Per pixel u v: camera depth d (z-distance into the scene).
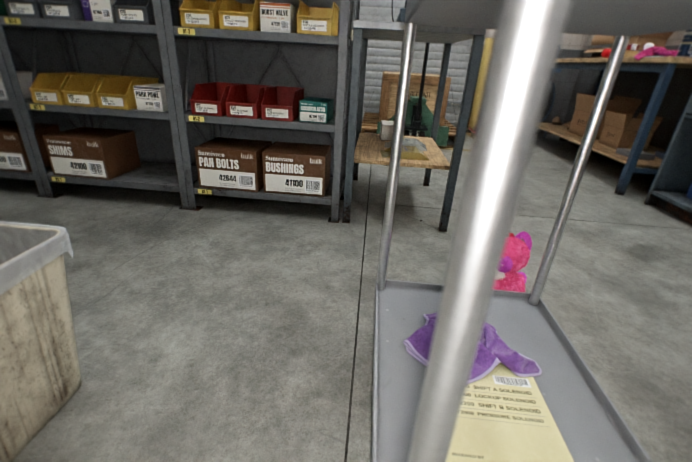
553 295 1.326
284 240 1.600
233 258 1.435
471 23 0.683
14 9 1.531
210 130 2.016
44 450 0.721
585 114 3.403
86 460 0.708
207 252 1.466
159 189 1.818
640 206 2.302
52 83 1.780
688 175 2.233
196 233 1.613
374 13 4.338
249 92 1.857
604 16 0.507
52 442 0.736
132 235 1.561
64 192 1.964
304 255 1.489
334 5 1.505
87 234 1.547
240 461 0.723
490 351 0.784
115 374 0.897
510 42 0.139
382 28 1.439
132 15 1.502
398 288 1.040
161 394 0.853
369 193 2.232
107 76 1.885
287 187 1.772
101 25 1.523
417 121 3.227
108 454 0.721
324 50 1.837
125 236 1.550
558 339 0.880
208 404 0.836
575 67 3.201
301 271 1.377
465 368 0.205
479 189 0.163
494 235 0.169
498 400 0.708
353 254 1.520
